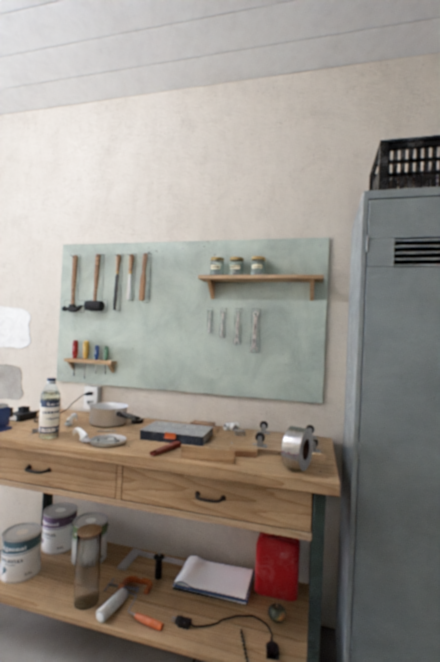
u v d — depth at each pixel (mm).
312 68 1810
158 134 2035
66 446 1438
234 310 1882
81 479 1454
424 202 1263
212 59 1781
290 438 1262
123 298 2047
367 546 1284
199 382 1922
